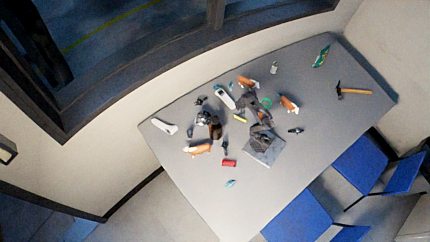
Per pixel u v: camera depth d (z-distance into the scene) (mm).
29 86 263
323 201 2010
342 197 2105
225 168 1023
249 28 976
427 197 2353
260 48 1239
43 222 839
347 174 1649
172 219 1425
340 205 2071
